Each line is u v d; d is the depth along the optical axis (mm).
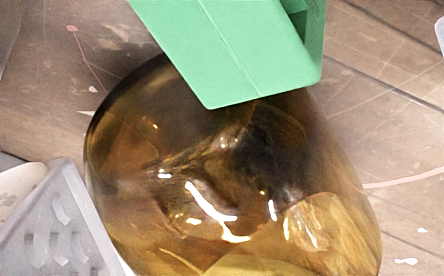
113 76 289
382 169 309
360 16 252
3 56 255
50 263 69
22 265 65
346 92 279
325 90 279
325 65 270
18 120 316
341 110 286
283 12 189
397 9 248
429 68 265
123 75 288
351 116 288
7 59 267
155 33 198
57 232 73
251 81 207
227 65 203
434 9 246
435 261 353
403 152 299
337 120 291
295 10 207
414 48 259
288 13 208
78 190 79
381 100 279
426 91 273
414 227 335
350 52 264
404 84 272
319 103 285
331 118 290
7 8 253
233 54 200
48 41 279
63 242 72
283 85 206
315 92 281
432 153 297
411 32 254
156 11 192
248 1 186
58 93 300
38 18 271
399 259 356
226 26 193
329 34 259
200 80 209
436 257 350
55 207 74
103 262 81
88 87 295
